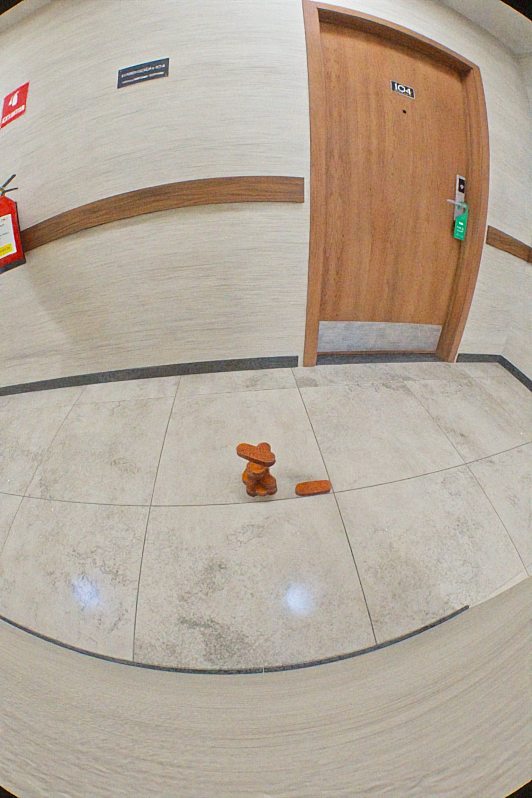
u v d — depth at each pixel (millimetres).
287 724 71
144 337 1256
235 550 667
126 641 426
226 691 179
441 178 898
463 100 512
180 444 998
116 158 709
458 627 221
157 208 883
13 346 1135
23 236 790
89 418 1122
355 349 1539
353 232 1123
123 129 625
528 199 776
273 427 1070
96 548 632
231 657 427
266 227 1006
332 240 1147
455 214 1014
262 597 558
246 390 1278
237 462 928
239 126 706
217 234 1005
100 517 721
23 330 1096
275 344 1361
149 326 1225
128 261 1017
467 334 1403
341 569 608
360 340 1504
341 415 1119
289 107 654
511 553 518
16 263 777
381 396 1223
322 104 633
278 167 840
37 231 801
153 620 487
